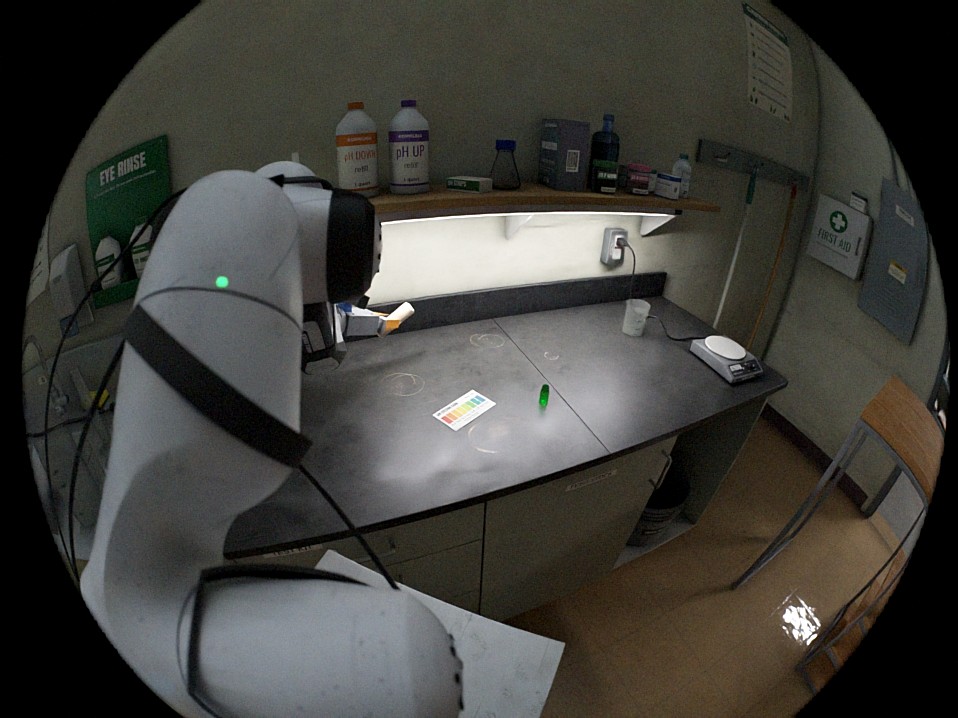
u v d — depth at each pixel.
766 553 1.181
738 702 0.896
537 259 1.259
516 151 1.037
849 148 1.256
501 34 0.829
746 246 1.626
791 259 1.847
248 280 0.179
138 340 0.143
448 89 0.877
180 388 0.142
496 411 0.906
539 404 0.932
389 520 0.652
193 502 0.147
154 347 0.143
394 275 1.110
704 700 0.949
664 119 1.128
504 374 1.030
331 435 0.816
